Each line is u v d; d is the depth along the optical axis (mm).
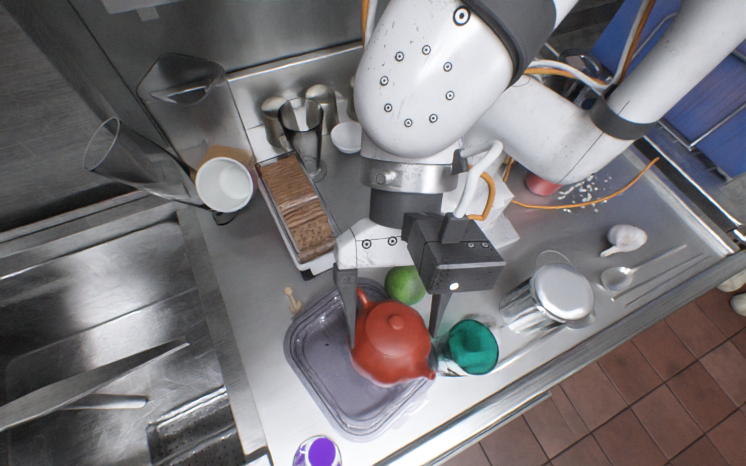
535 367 523
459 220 177
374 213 261
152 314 899
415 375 295
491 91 169
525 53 153
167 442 771
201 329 889
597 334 545
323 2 577
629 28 782
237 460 764
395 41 163
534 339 542
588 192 681
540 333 547
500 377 514
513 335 543
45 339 823
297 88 673
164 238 703
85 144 512
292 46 618
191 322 896
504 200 550
